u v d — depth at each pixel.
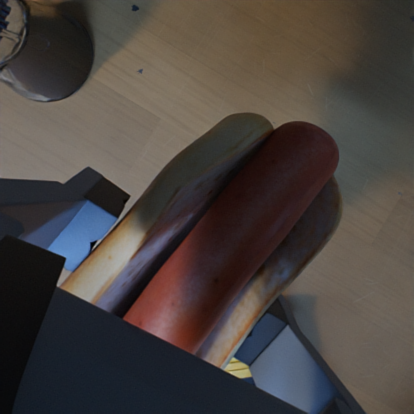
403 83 0.183
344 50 0.181
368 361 0.187
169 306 0.053
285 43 0.181
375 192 0.184
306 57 0.181
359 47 0.182
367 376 0.187
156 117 0.180
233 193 0.058
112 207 0.059
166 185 0.056
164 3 0.178
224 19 0.179
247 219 0.054
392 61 0.182
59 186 0.051
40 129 0.178
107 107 0.179
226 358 0.060
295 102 0.182
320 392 0.061
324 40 0.181
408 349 0.187
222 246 0.054
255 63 0.180
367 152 0.183
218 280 0.052
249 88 0.181
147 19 0.178
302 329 0.185
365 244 0.185
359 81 0.182
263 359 0.071
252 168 0.059
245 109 0.181
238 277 0.054
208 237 0.056
